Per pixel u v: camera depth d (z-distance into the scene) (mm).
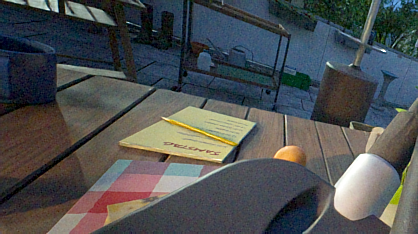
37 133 467
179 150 519
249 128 682
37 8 1371
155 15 3234
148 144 508
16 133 455
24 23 2444
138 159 479
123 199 403
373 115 3879
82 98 583
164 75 2486
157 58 2778
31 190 380
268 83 2655
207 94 2446
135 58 2591
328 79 1933
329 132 865
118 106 597
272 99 2914
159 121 581
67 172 418
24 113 497
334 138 836
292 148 549
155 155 500
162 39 3098
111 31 1757
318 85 4232
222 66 2595
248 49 3438
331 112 1972
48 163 424
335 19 8335
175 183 455
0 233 329
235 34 3528
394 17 16606
